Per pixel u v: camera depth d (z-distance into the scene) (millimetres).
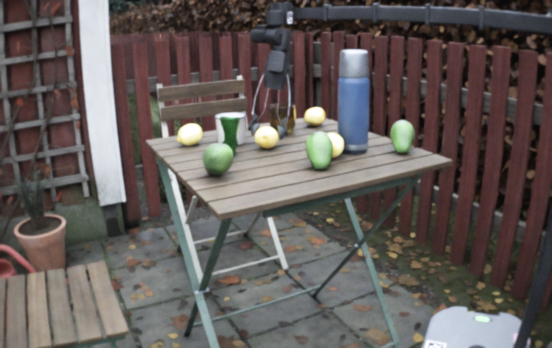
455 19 1020
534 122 1421
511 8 2092
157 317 1639
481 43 2355
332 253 2119
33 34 1807
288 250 2153
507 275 1770
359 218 2482
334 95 2461
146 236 2309
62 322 885
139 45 2136
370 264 1429
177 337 1525
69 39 1918
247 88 2480
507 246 1578
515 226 1537
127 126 2215
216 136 1358
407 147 1126
